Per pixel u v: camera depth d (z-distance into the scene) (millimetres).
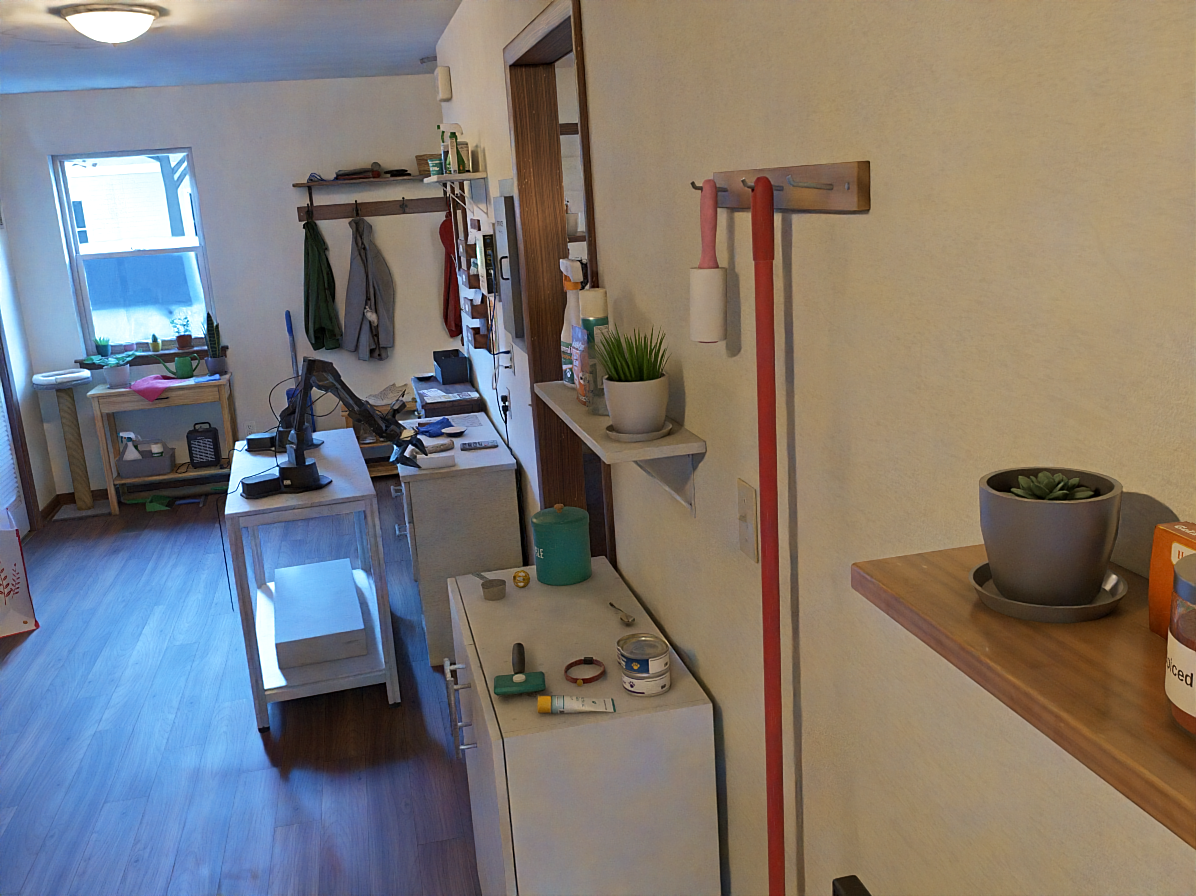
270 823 3131
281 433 4316
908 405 1103
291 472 3695
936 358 1039
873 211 1129
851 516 1268
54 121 6291
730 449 1670
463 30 4281
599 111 2243
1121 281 776
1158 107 722
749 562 1643
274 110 6534
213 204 6572
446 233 6714
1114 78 760
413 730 3618
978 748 1046
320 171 6664
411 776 3332
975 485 997
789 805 1593
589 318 2165
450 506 3984
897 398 1125
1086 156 797
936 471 1064
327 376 3765
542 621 2227
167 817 3199
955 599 766
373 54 5597
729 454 1677
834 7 1162
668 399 1981
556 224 3379
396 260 6876
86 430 6692
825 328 1278
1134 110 744
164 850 3034
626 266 2171
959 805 1095
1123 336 781
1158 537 676
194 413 6809
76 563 5618
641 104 1932
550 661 2037
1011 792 997
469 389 5246
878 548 1208
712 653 1892
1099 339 807
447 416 4898
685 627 2048
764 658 1447
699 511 1870
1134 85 742
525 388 3745
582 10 2287
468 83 4319
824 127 1219
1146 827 818
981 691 1028
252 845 3029
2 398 6033
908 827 1215
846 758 1365
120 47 4788
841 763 1383
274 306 6775
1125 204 763
